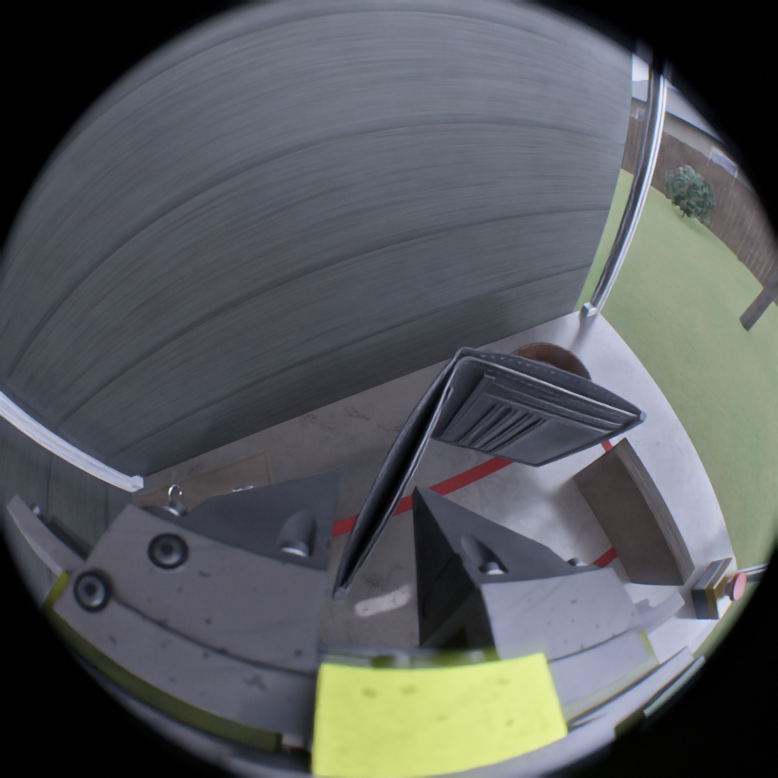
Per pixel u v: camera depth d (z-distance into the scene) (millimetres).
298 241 298
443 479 331
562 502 294
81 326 218
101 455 392
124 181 141
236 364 403
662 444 299
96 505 326
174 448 487
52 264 138
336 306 398
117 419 359
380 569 285
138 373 323
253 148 190
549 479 311
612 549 249
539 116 227
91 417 321
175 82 91
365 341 477
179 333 316
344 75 156
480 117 225
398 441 104
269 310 357
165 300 271
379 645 237
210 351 363
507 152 273
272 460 367
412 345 532
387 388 404
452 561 64
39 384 212
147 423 402
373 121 209
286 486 81
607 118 220
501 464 330
